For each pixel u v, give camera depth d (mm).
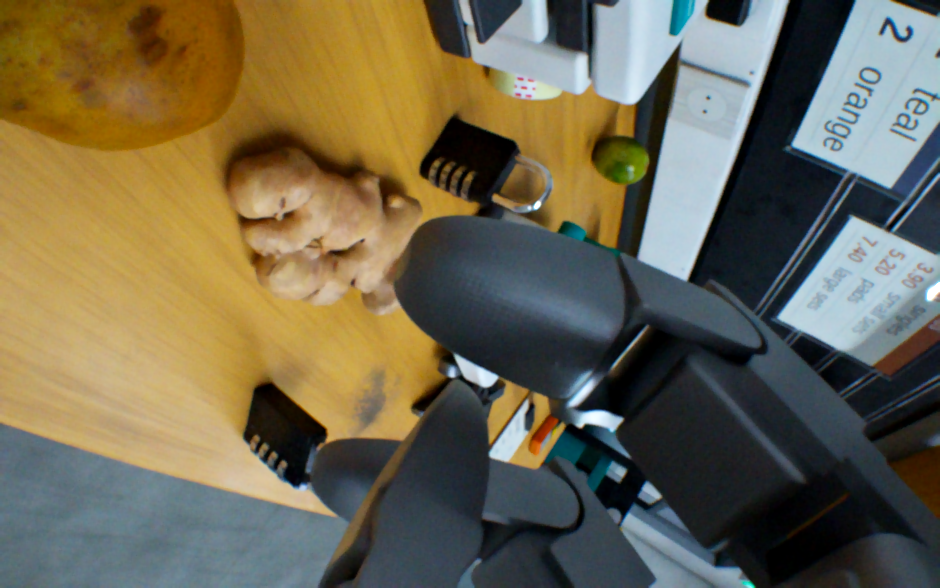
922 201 495
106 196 190
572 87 260
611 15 212
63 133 123
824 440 62
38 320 187
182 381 268
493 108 397
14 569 1173
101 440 238
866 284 643
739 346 74
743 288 835
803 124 532
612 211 859
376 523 60
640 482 2001
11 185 158
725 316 79
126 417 246
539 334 72
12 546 1144
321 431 306
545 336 72
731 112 546
